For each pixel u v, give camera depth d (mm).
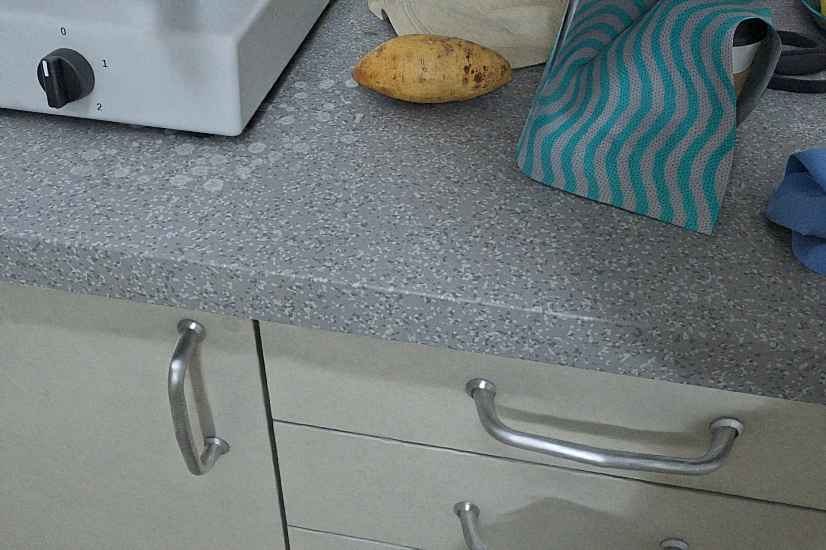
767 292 451
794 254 476
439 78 566
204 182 516
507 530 644
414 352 531
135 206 495
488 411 519
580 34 557
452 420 568
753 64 527
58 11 529
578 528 625
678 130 501
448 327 454
